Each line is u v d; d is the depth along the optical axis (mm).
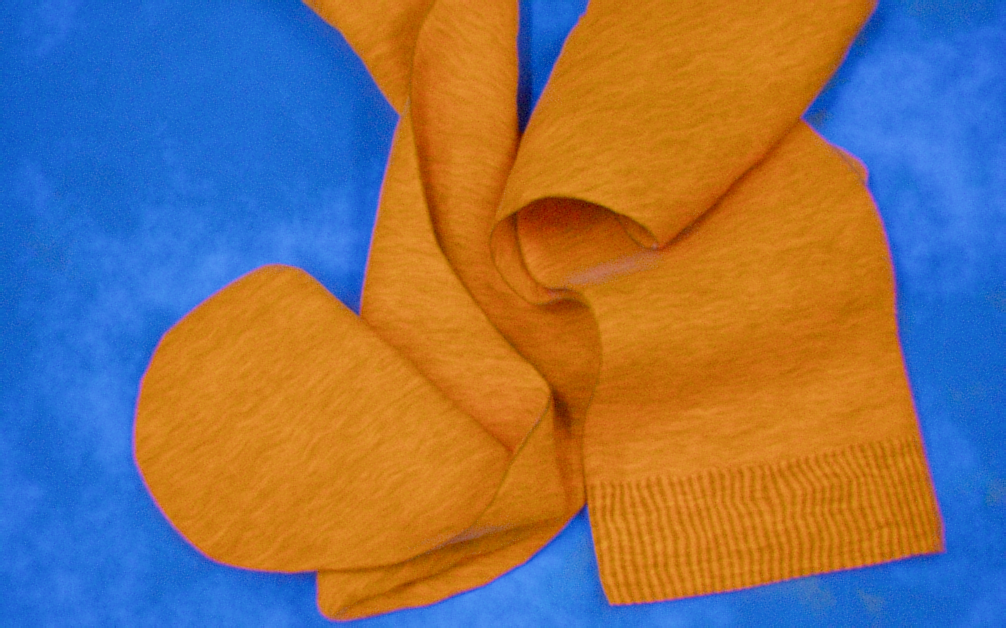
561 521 722
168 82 764
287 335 726
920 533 721
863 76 773
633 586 716
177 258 746
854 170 747
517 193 721
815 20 758
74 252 745
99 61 765
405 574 706
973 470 735
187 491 720
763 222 734
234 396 726
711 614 718
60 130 757
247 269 745
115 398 731
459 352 728
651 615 717
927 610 721
